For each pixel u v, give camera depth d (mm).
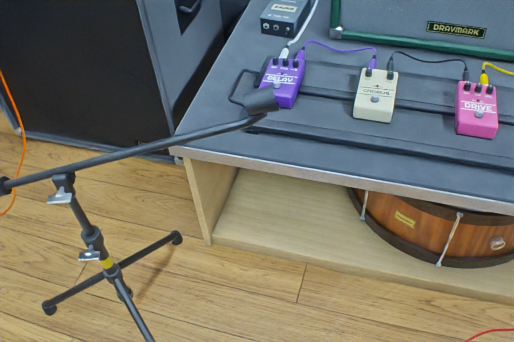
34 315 1109
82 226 857
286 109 907
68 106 1338
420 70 994
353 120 873
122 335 1061
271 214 1202
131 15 1033
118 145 1414
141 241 1228
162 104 1215
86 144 1432
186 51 1234
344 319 1045
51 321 1096
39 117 1479
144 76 1160
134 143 1372
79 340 1060
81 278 1168
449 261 1044
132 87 1202
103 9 1043
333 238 1140
